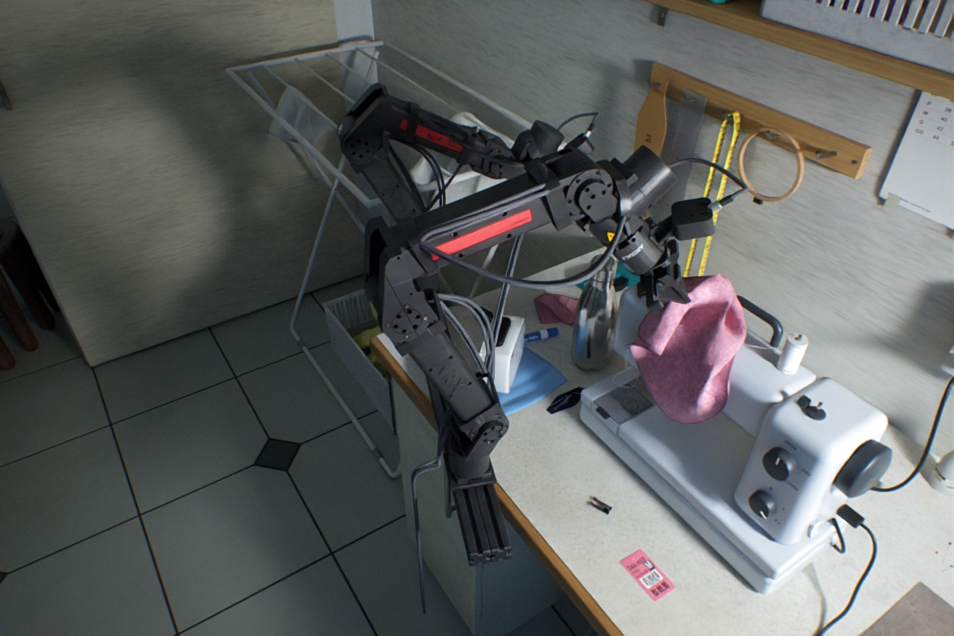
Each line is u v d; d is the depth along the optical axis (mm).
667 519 1014
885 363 1137
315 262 2631
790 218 1196
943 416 1084
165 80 1997
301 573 1769
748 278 1320
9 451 2076
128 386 2295
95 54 1866
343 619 1675
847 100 1041
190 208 2244
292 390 2286
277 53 2132
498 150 1206
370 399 2243
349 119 1146
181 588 1735
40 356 2408
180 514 1906
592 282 1158
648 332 948
